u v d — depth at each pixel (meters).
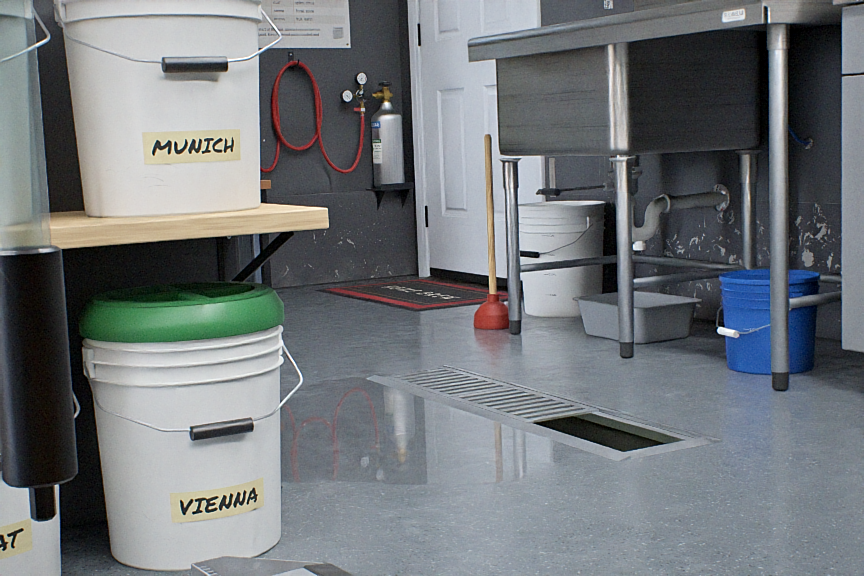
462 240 5.346
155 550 1.894
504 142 3.840
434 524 2.070
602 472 2.341
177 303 1.846
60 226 1.708
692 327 3.954
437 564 1.879
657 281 3.497
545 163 4.766
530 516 2.093
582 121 3.491
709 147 3.519
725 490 2.197
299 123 5.464
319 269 5.490
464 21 5.170
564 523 2.049
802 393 2.945
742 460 2.386
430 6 5.396
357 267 5.577
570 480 2.296
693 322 4.052
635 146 3.393
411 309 4.591
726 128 3.538
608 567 1.837
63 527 2.136
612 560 1.866
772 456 2.406
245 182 1.907
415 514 2.129
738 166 3.879
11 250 0.213
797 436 2.550
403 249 5.680
